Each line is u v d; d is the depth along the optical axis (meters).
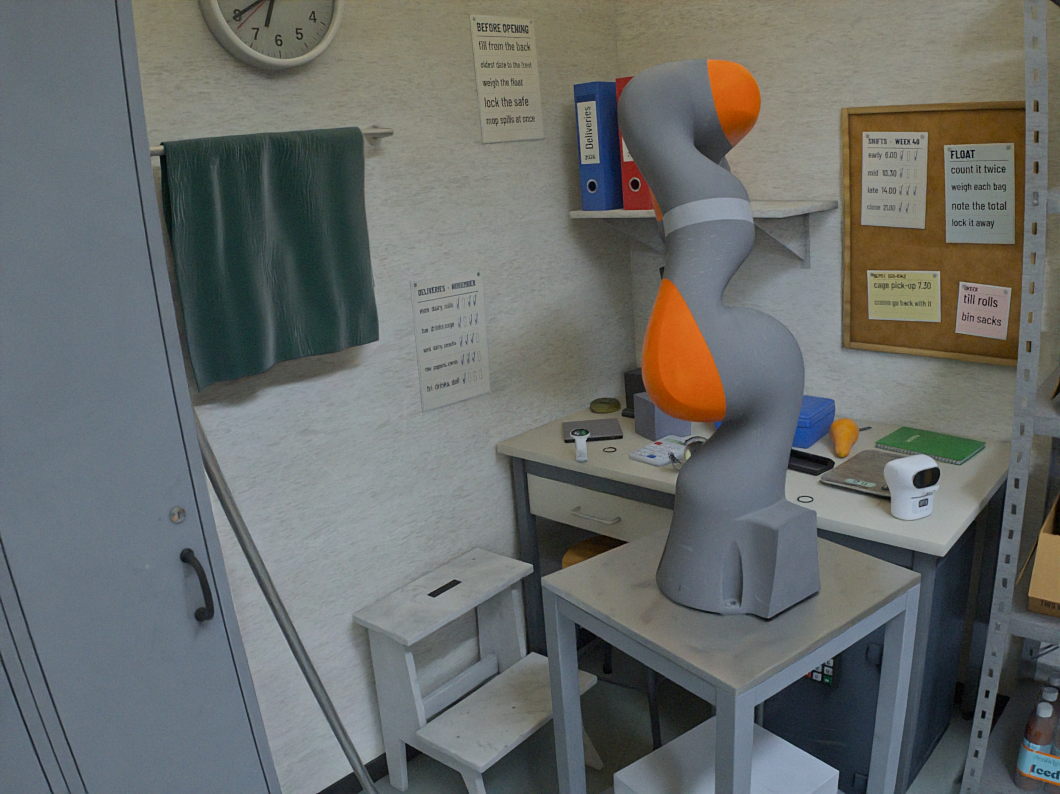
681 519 1.317
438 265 1.944
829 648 1.204
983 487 1.609
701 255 1.221
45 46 0.869
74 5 0.882
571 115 2.188
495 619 2.097
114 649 1.043
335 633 1.881
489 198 2.026
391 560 1.971
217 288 1.466
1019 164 1.654
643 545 1.526
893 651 1.356
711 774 1.505
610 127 2.068
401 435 1.940
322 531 1.818
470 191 1.979
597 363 2.414
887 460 1.750
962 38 1.665
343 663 1.909
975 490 1.599
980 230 1.751
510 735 1.783
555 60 2.115
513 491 2.239
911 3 1.716
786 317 2.164
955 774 1.831
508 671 2.022
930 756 1.905
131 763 1.076
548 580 1.428
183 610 1.111
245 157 1.466
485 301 2.067
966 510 1.517
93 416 0.987
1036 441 1.797
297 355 1.609
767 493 1.258
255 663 1.736
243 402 1.637
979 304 1.798
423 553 2.041
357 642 1.931
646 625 1.262
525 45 2.028
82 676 1.014
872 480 1.654
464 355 2.041
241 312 1.500
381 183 1.794
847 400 2.107
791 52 1.946
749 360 1.191
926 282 1.870
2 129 0.853
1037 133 1.609
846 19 1.829
